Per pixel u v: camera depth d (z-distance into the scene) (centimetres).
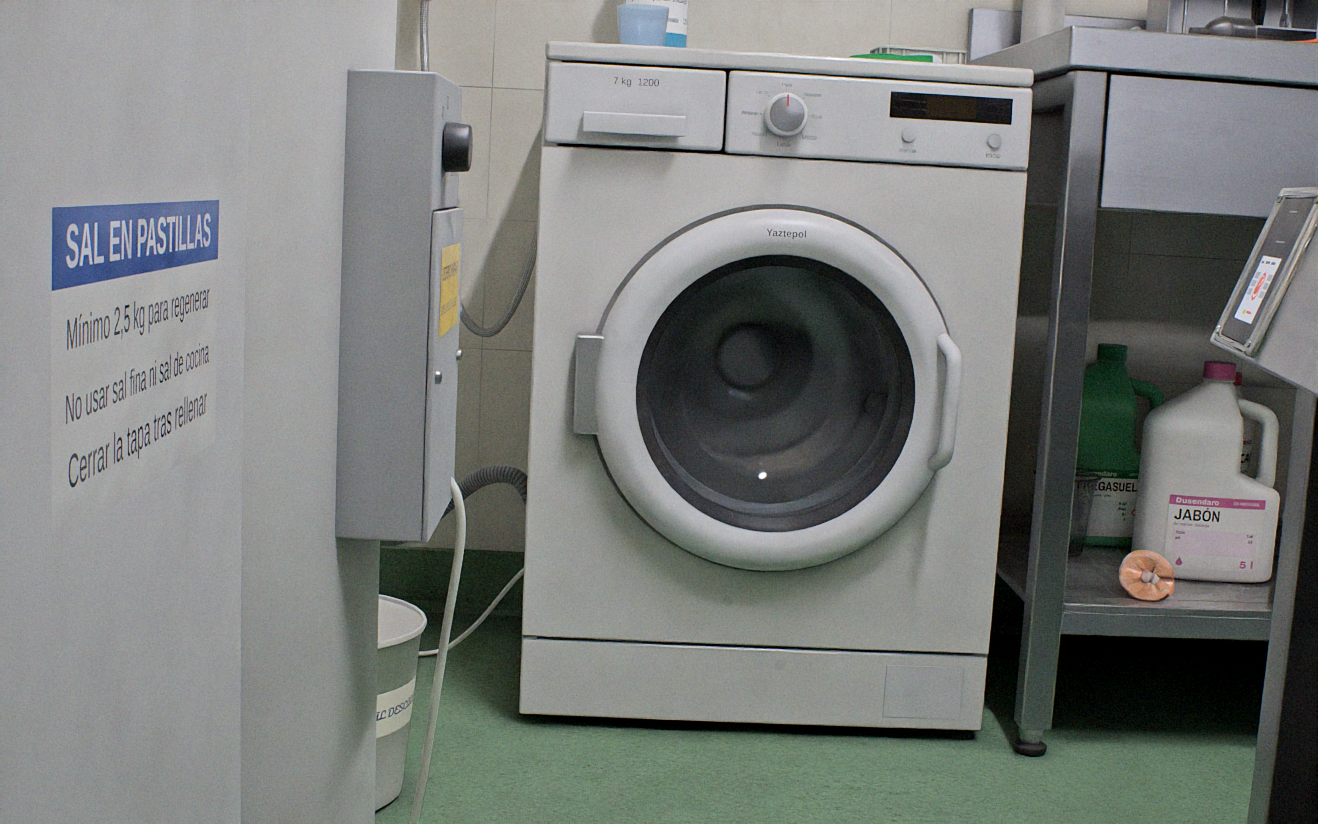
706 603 204.0
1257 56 190.3
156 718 60.0
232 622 72.2
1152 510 216.6
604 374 195.4
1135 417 232.4
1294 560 116.7
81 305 49.3
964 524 203.4
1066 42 191.1
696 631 204.5
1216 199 193.8
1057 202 212.1
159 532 59.6
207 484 66.6
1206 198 193.7
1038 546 199.2
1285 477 259.1
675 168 196.4
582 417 197.3
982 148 196.6
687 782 189.0
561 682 205.2
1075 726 215.7
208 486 66.8
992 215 198.2
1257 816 121.3
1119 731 214.3
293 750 106.7
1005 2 247.6
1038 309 254.3
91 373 50.6
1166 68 190.3
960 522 203.4
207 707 68.0
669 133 192.9
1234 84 191.9
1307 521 115.8
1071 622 200.9
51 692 48.1
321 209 103.5
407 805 177.3
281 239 100.6
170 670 61.8
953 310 199.7
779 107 193.3
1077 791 191.3
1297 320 93.3
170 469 60.6
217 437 68.0
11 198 43.1
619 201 196.8
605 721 209.3
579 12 246.2
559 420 200.3
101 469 52.1
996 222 198.3
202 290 64.1
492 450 255.2
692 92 194.8
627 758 196.1
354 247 106.1
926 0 247.3
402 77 104.6
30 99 44.1
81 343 49.5
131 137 53.7
